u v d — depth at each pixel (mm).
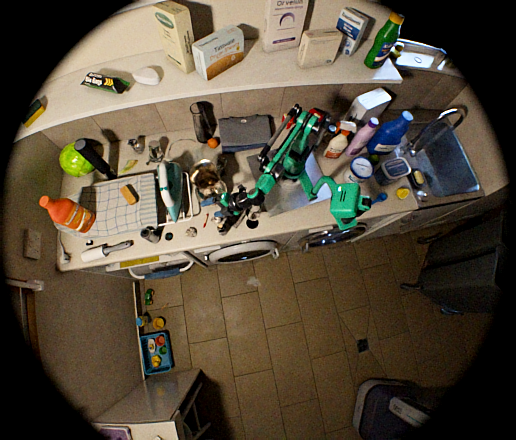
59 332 858
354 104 1005
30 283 702
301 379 1646
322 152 1155
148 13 596
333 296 1835
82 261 941
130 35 652
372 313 1810
